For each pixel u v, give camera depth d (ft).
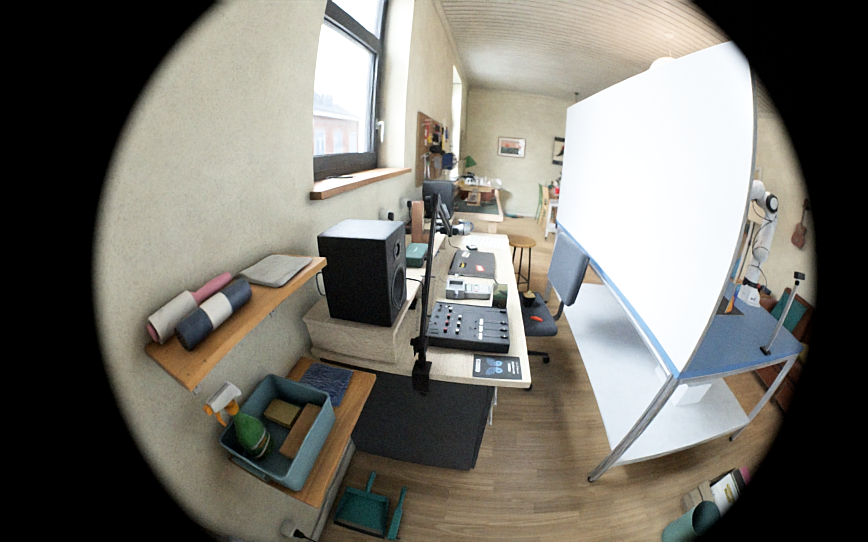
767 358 1.770
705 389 3.276
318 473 1.401
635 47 5.452
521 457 3.774
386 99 4.859
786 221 4.337
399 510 2.679
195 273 1.183
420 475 3.437
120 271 0.587
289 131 1.910
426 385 2.505
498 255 5.363
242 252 1.639
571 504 2.814
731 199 1.372
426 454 3.315
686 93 1.665
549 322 4.900
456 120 14.112
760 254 2.721
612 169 3.885
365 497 2.928
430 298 3.749
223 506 0.955
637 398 3.885
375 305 2.320
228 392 1.165
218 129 1.134
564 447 3.879
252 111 1.392
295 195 2.228
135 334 0.676
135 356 0.652
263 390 1.741
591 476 3.157
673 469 2.855
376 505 2.832
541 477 3.370
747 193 1.166
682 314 2.081
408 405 2.809
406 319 3.264
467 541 2.394
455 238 6.209
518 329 3.171
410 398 2.746
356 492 2.838
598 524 2.363
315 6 1.465
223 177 1.313
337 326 2.406
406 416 2.916
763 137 4.717
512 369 2.551
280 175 1.950
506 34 7.183
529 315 5.108
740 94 0.921
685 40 3.536
